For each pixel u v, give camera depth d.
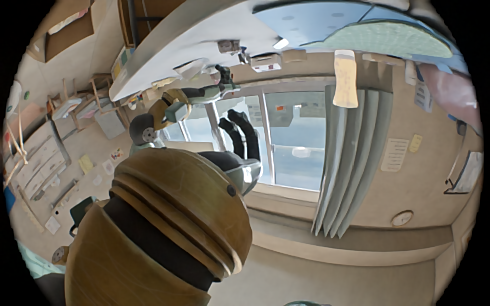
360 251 0.989
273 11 0.105
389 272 0.803
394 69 0.429
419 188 0.607
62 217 1.013
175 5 0.398
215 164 0.056
